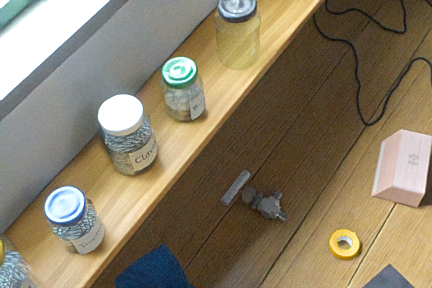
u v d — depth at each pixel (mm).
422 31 1504
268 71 1459
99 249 827
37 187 876
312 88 1421
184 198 1272
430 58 1452
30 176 848
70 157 913
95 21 806
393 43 1487
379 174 1256
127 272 1177
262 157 1319
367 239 1193
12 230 852
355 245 1166
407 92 1397
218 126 945
